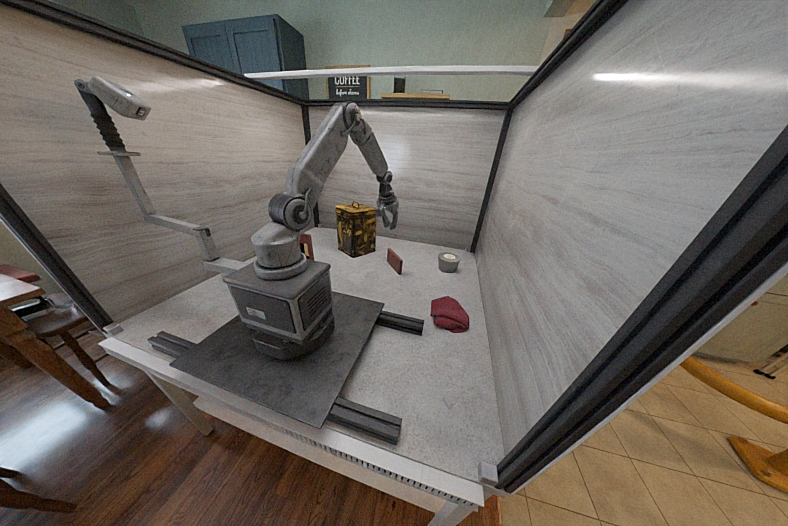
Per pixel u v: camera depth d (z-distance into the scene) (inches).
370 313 28.48
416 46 57.66
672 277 6.29
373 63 62.04
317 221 63.06
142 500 31.56
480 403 20.38
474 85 58.57
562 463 39.40
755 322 53.79
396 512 32.71
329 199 59.65
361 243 46.87
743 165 5.85
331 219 62.61
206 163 32.29
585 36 15.68
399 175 51.31
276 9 61.33
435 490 15.10
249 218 41.84
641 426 45.90
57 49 18.22
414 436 17.59
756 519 33.14
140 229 26.41
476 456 16.53
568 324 12.50
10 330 29.92
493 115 40.68
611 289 9.85
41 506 27.22
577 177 14.39
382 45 59.43
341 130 20.17
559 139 18.08
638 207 9.17
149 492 32.40
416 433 17.80
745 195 4.94
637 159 9.64
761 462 39.34
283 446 32.35
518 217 25.36
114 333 24.25
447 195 50.43
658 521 32.74
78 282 21.58
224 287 34.43
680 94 8.05
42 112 18.21
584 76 15.61
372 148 24.85
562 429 9.83
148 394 45.58
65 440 37.11
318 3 58.29
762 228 4.61
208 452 37.62
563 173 16.42
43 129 18.43
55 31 17.92
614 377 7.66
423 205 53.19
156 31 72.75
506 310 23.46
